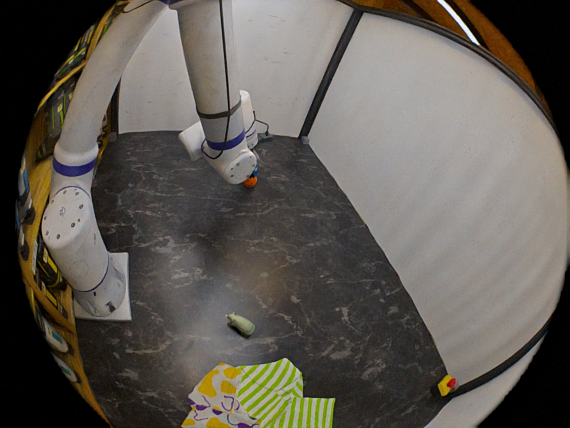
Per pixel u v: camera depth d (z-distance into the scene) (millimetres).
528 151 354
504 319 429
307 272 760
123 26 186
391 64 793
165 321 491
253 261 721
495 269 504
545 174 292
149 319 474
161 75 819
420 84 694
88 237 303
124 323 431
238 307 599
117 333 400
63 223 248
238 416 361
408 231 839
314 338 603
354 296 749
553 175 248
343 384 517
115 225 606
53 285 507
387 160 907
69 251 250
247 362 498
